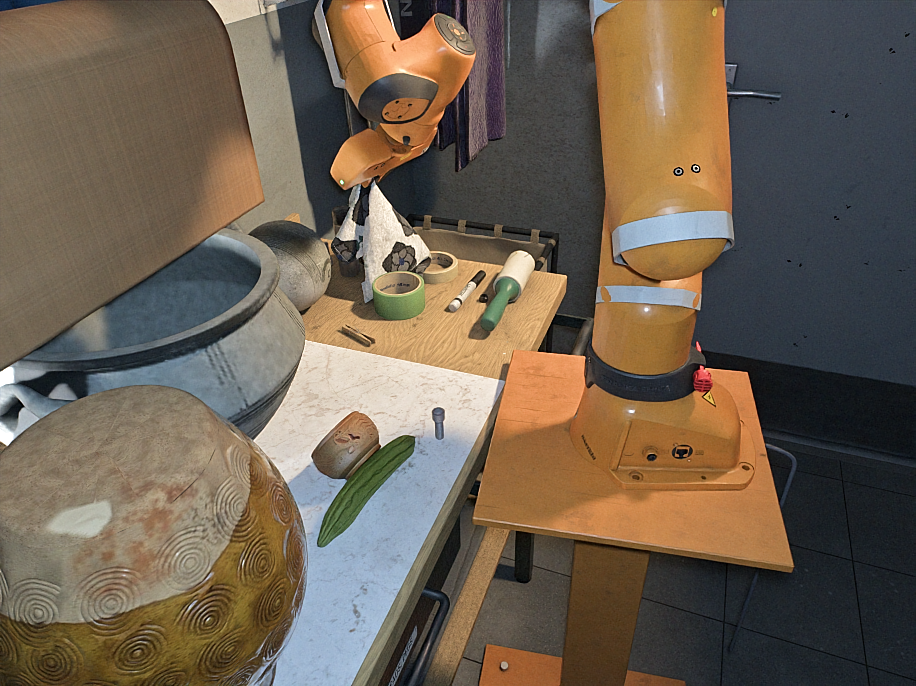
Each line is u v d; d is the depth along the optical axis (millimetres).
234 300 936
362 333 1110
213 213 744
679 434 774
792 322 1961
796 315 1945
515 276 1177
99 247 612
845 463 2068
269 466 540
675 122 574
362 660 656
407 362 1056
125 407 506
